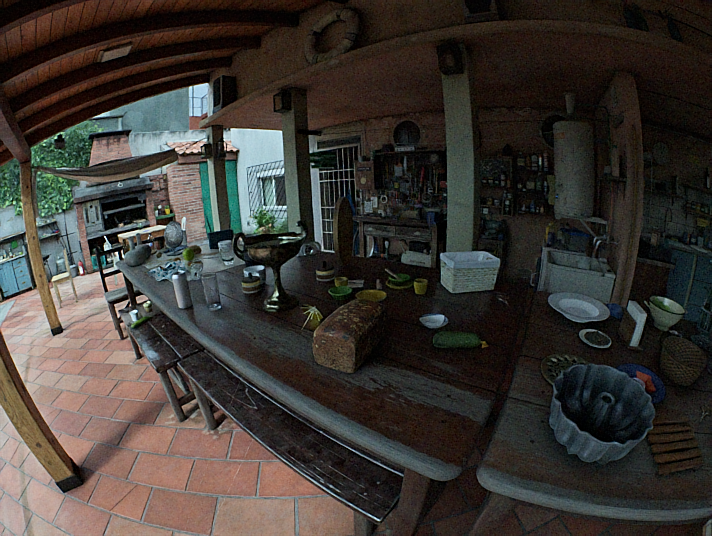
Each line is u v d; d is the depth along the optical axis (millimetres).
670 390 392
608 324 796
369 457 811
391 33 1782
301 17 2211
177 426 1427
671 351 493
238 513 939
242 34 2364
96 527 639
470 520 840
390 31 1779
